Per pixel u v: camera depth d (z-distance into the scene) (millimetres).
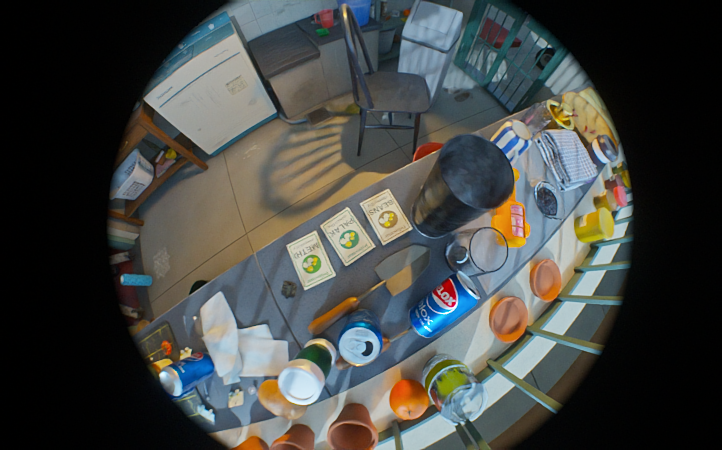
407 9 1303
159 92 729
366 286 362
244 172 1438
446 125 1531
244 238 1301
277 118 1574
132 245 1269
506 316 335
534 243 376
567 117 402
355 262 373
